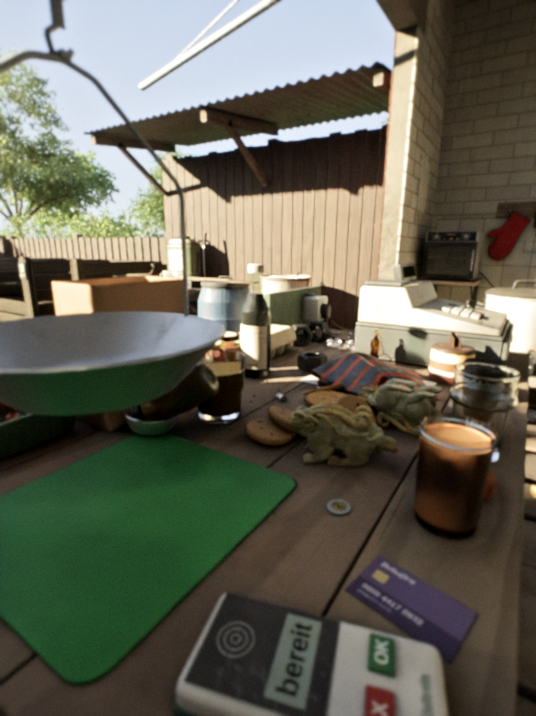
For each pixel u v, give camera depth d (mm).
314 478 485
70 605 307
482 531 396
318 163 3198
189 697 231
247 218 3668
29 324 485
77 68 360
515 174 2531
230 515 413
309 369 903
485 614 305
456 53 2559
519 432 614
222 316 3308
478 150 2609
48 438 566
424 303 1028
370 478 486
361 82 2361
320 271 3393
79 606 306
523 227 2522
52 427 563
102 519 405
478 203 2673
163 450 544
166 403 563
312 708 221
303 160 3260
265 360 851
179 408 564
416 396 573
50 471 495
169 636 286
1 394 320
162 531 388
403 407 595
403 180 2153
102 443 567
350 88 2527
